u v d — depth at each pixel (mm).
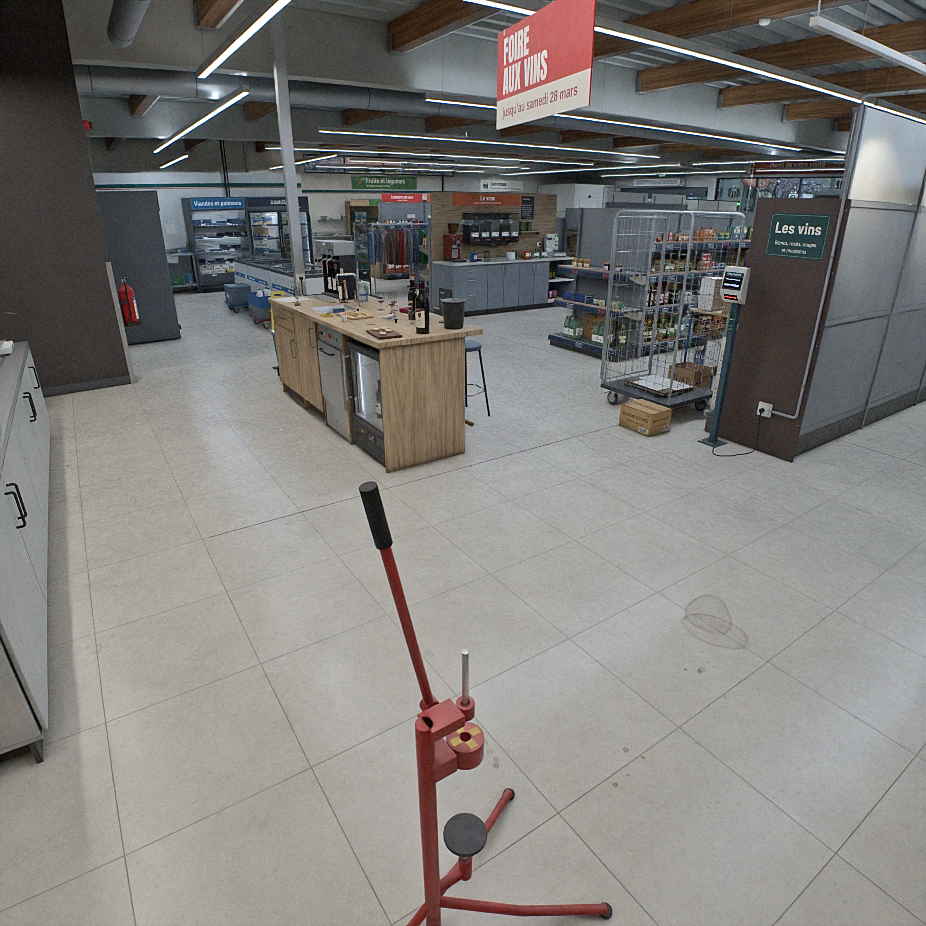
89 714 2144
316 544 3285
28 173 5162
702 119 9742
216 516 3575
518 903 1558
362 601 2812
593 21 2220
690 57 7753
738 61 4862
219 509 3658
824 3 4635
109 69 6458
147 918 1498
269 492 3879
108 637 2546
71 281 5658
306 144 18744
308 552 3209
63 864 1619
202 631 2597
